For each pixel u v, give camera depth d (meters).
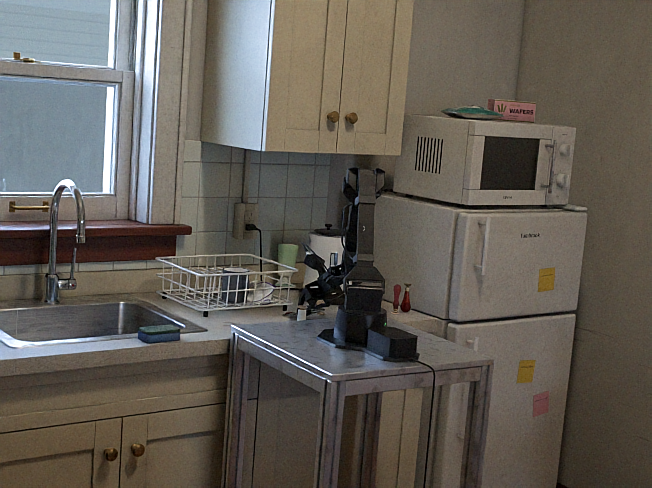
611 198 3.635
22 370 2.335
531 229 3.206
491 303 3.154
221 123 3.084
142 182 3.142
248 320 2.878
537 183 3.267
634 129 3.548
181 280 3.118
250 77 2.947
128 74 3.128
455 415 3.141
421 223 3.203
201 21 3.129
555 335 3.361
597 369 3.706
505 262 3.160
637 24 3.526
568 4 3.765
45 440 2.431
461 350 2.563
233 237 3.318
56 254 2.883
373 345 2.458
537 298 3.277
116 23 3.136
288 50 2.892
